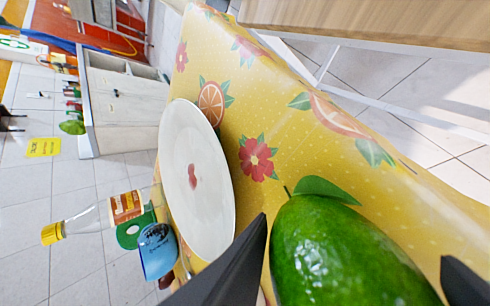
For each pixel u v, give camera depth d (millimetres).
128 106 1261
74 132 1042
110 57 1667
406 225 58
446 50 110
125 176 1202
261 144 107
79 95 1235
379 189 63
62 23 2150
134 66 1870
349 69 623
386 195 61
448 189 77
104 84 1285
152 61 2579
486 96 412
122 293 796
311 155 82
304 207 56
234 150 130
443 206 51
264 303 120
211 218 167
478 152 431
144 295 832
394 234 61
